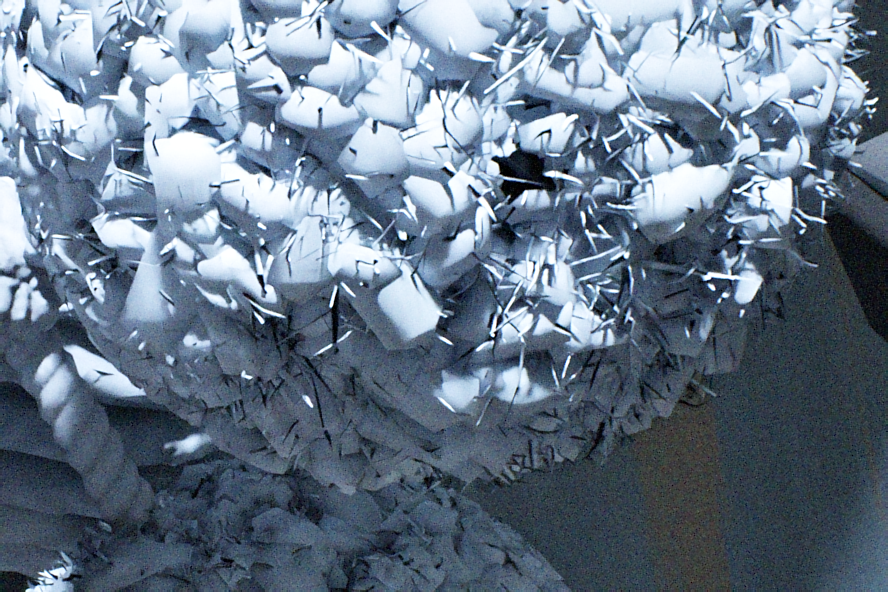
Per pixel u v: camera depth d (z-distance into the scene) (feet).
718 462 0.593
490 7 0.259
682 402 0.308
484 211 0.268
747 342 0.589
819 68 0.279
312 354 0.285
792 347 0.592
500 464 0.293
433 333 0.274
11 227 0.369
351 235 0.271
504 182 0.268
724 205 0.280
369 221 0.271
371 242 0.271
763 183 0.281
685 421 0.588
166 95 0.271
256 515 0.381
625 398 0.297
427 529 0.383
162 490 0.426
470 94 0.263
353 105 0.265
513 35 0.263
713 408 0.590
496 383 0.282
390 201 0.269
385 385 0.284
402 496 0.389
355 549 0.374
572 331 0.278
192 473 0.406
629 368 0.290
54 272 0.313
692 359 0.297
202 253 0.278
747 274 0.286
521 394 0.281
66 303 0.317
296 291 0.272
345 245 0.271
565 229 0.273
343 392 0.293
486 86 0.265
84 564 0.388
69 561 0.411
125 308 0.295
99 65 0.280
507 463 0.293
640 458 0.587
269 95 0.265
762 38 0.277
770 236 0.282
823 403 0.598
